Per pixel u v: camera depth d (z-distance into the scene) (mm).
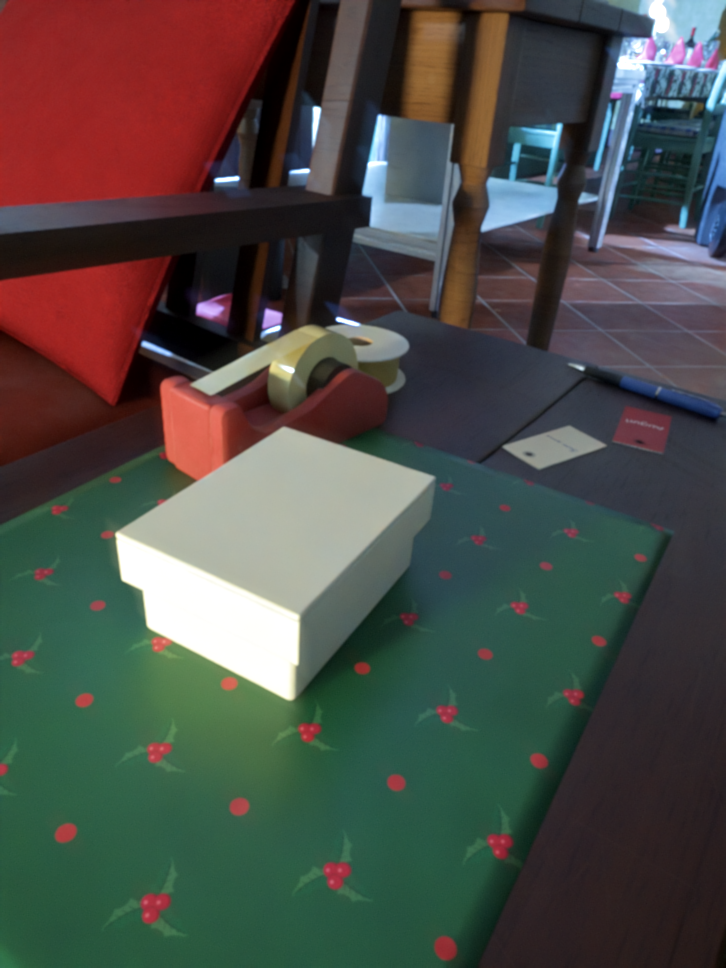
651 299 2639
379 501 319
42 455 438
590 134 1043
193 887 219
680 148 3818
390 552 316
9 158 755
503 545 387
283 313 731
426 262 2899
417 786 255
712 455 498
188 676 292
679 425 538
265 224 594
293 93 702
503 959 208
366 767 261
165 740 265
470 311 917
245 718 276
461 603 343
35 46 780
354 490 325
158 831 234
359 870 227
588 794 257
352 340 573
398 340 572
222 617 274
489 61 764
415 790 254
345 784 254
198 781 251
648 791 260
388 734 274
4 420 621
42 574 341
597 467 472
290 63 699
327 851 232
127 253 504
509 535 396
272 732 271
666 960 210
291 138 719
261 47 662
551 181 3579
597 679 306
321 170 676
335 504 314
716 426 541
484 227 2386
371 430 496
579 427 524
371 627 325
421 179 2724
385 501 319
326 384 447
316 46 889
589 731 282
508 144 5073
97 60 709
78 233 470
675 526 416
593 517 418
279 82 711
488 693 295
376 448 474
